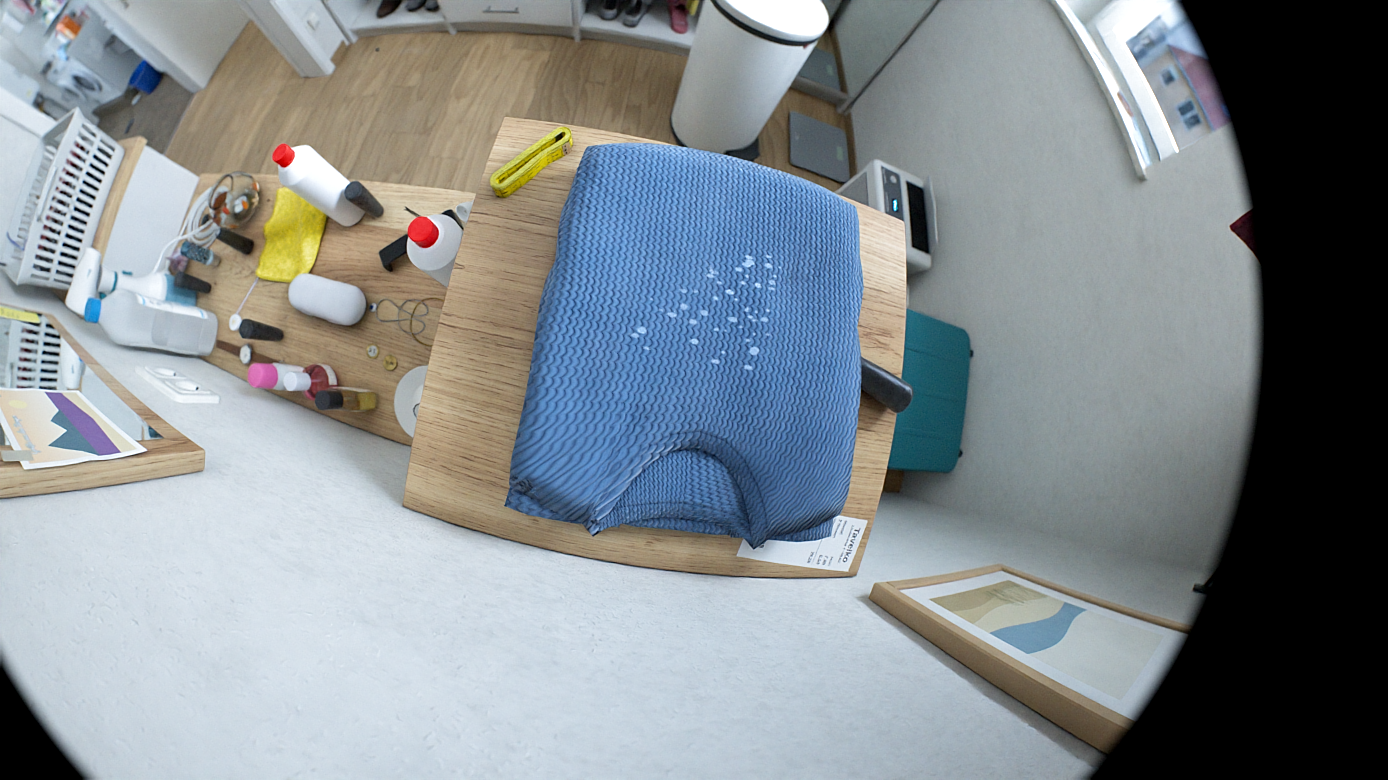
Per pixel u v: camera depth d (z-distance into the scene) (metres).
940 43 0.742
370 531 0.252
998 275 0.615
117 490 0.120
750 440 0.285
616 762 0.095
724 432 0.290
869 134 1.248
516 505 0.273
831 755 0.085
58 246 0.278
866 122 1.267
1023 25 0.385
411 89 1.476
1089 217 0.332
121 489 0.124
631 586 0.270
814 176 1.398
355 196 0.489
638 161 0.305
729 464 0.293
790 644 0.190
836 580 0.295
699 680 0.156
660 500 0.293
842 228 0.293
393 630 0.152
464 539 0.293
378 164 1.420
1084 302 0.355
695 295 0.300
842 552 0.302
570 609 0.222
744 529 0.286
